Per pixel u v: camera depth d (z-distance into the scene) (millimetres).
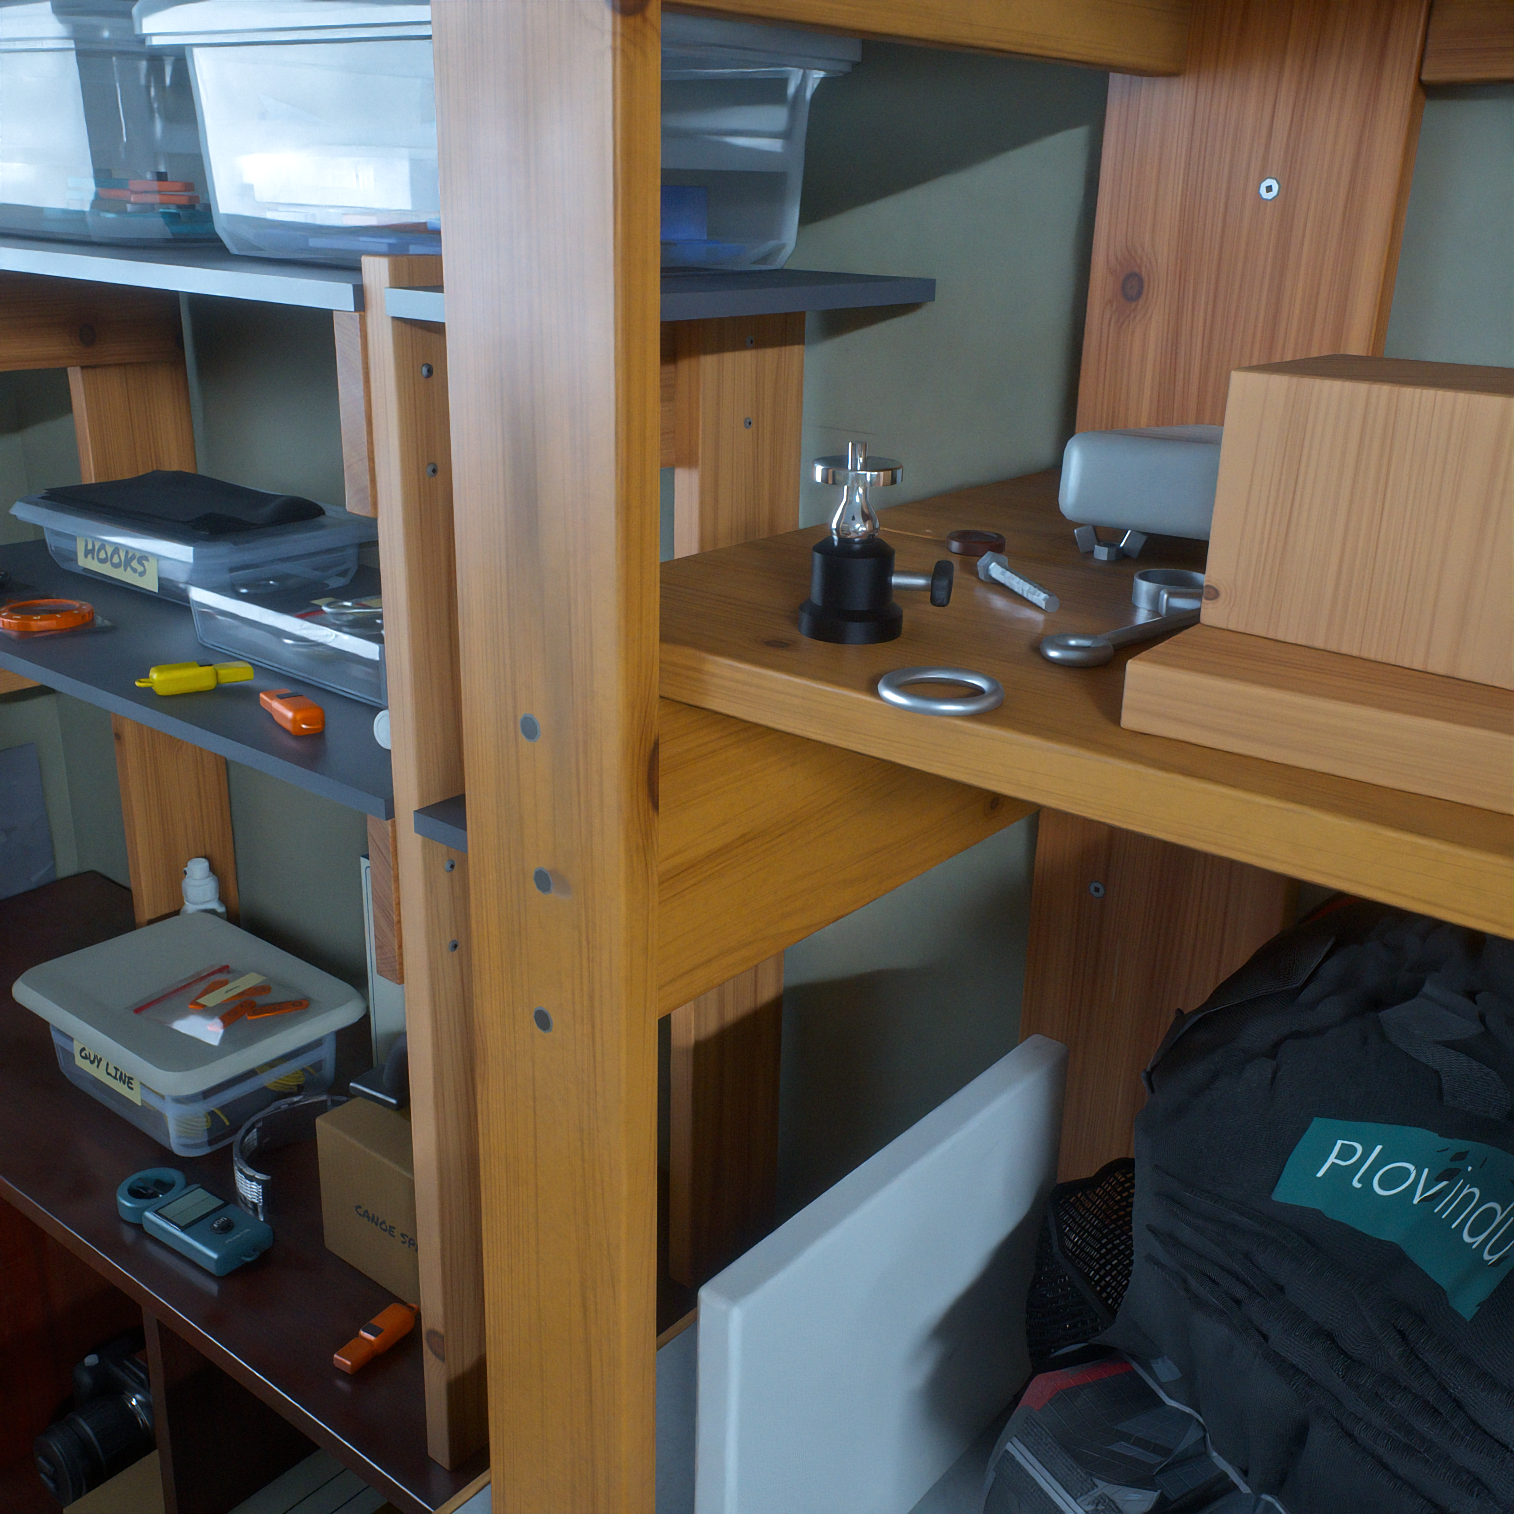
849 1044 1021
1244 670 403
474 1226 844
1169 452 572
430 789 747
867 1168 630
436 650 730
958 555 606
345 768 790
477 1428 886
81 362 1189
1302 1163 533
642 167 430
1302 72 684
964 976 948
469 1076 814
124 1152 1150
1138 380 763
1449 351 694
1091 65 659
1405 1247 512
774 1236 588
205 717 857
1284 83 689
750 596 539
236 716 860
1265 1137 536
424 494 703
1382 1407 479
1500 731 362
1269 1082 535
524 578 487
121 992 1194
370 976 1192
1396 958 509
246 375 1252
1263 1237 536
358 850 1320
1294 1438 510
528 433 470
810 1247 584
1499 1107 511
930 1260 661
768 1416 584
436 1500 859
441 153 464
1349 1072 523
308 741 826
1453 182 677
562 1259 563
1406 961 503
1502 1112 511
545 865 515
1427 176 682
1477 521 387
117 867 1595
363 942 1349
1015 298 817
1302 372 413
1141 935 839
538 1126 553
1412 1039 495
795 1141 1076
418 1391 933
